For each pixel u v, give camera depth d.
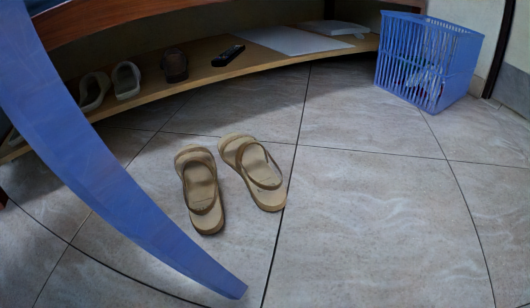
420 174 0.478
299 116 0.687
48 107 0.074
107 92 0.620
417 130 0.617
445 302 0.250
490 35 0.651
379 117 0.675
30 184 0.467
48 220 0.380
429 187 0.445
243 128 0.646
